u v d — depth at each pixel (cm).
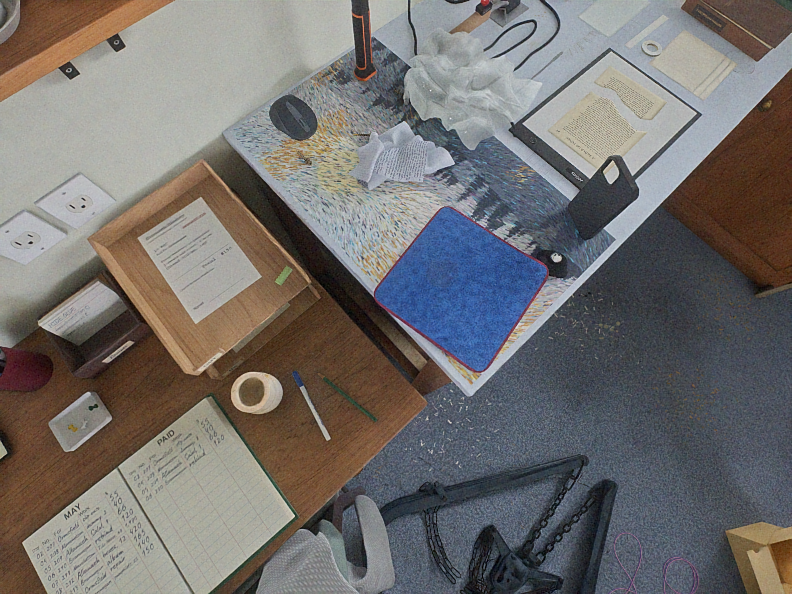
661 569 127.0
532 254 65.4
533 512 132.1
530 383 145.3
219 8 56.1
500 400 143.3
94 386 71.8
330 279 138.0
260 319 65.7
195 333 64.9
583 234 65.5
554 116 73.7
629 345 150.0
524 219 67.4
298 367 73.2
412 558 127.6
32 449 68.3
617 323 152.5
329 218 67.1
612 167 70.3
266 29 63.8
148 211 70.2
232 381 72.3
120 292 71.8
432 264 64.2
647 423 141.2
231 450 66.9
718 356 148.9
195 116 66.5
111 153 60.7
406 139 71.0
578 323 152.5
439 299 62.4
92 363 68.1
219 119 70.4
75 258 70.1
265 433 69.6
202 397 71.4
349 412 70.9
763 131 118.0
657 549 128.8
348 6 71.8
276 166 70.2
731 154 129.5
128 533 62.8
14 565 62.7
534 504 132.8
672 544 129.3
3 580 62.0
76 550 62.0
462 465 136.5
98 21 35.5
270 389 62.4
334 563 56.4
